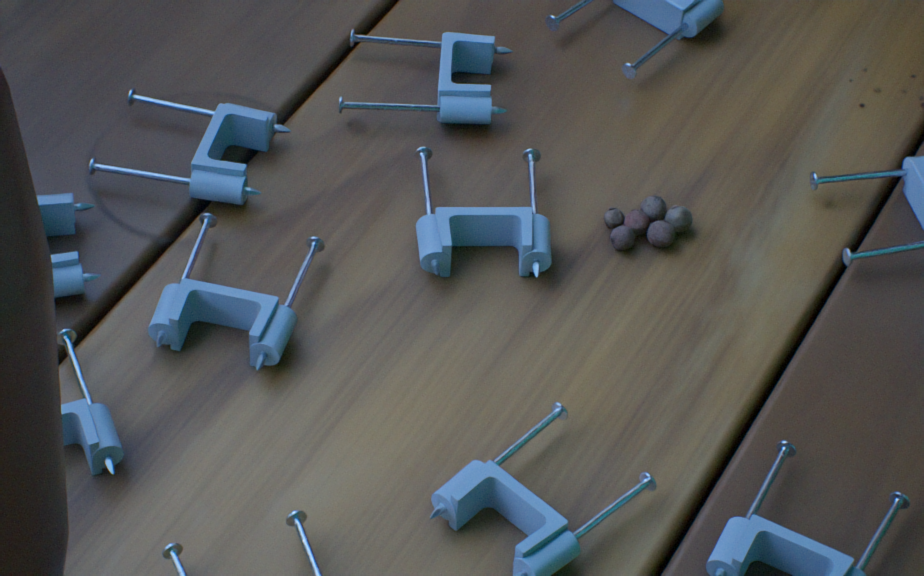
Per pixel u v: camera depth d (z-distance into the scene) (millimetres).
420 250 574
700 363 561
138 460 530
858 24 660
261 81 630
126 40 640
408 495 527
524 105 628
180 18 648
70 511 519
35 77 627
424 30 650
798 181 610
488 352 560
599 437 542
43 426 291
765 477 535
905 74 645
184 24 646
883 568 517
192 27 645
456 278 578
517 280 579
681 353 563
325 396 547
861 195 608
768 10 663
